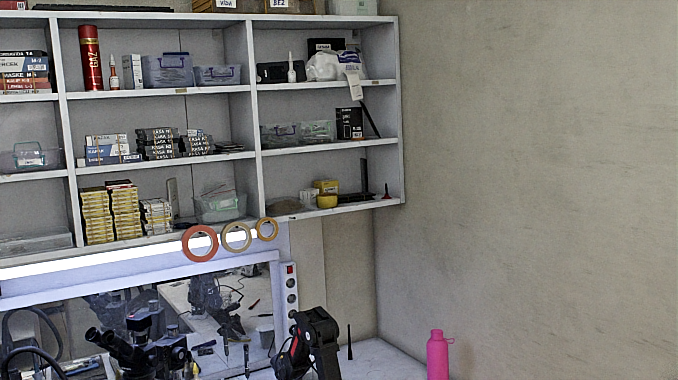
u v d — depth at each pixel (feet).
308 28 7.260
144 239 5.943
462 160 6.361
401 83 7.165
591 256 5.058
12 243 5.437
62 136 5.598
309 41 7.272
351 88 6.823
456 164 6.455
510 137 5.711
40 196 6.152
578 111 4.998
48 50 5.848
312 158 7.579
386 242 7.889
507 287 5.992
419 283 7.335
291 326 7.594
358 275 8.125
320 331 5.357
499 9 5.639
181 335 6.462
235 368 7.375
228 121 7.007
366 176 7.583
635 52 4.488
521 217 5.710
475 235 6.322
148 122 6.580
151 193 6.679
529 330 5.796
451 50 6.305
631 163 4.627
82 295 6.384
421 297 7.333
